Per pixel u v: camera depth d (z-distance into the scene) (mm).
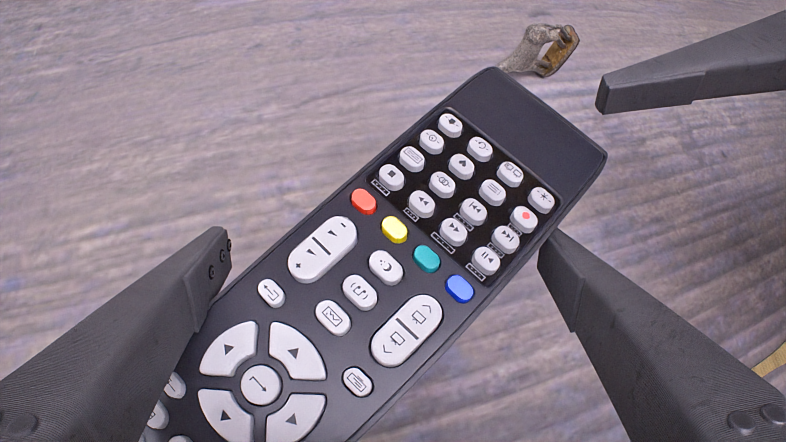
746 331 229
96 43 259
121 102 240
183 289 99
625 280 98
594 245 240
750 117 324
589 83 301
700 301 234
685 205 265
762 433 51
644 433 70
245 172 231
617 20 347
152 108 241
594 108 290
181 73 255
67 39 258
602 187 260
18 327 175
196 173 227
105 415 63
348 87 266
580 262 107
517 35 312
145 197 216
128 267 199
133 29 268
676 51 115
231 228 216
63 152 220
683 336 76
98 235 203
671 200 264
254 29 279
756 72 112
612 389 84
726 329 228
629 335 80
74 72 246
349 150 246
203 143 235
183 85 251
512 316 216
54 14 268
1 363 166
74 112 233
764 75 113
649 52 334
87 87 242
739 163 294
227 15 283
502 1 329
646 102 122
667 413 64
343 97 262
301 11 293
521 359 206
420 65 283
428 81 277
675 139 291
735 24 399
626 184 264
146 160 226
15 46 251
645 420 70
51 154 219
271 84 260
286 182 232
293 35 281
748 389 59
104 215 208
